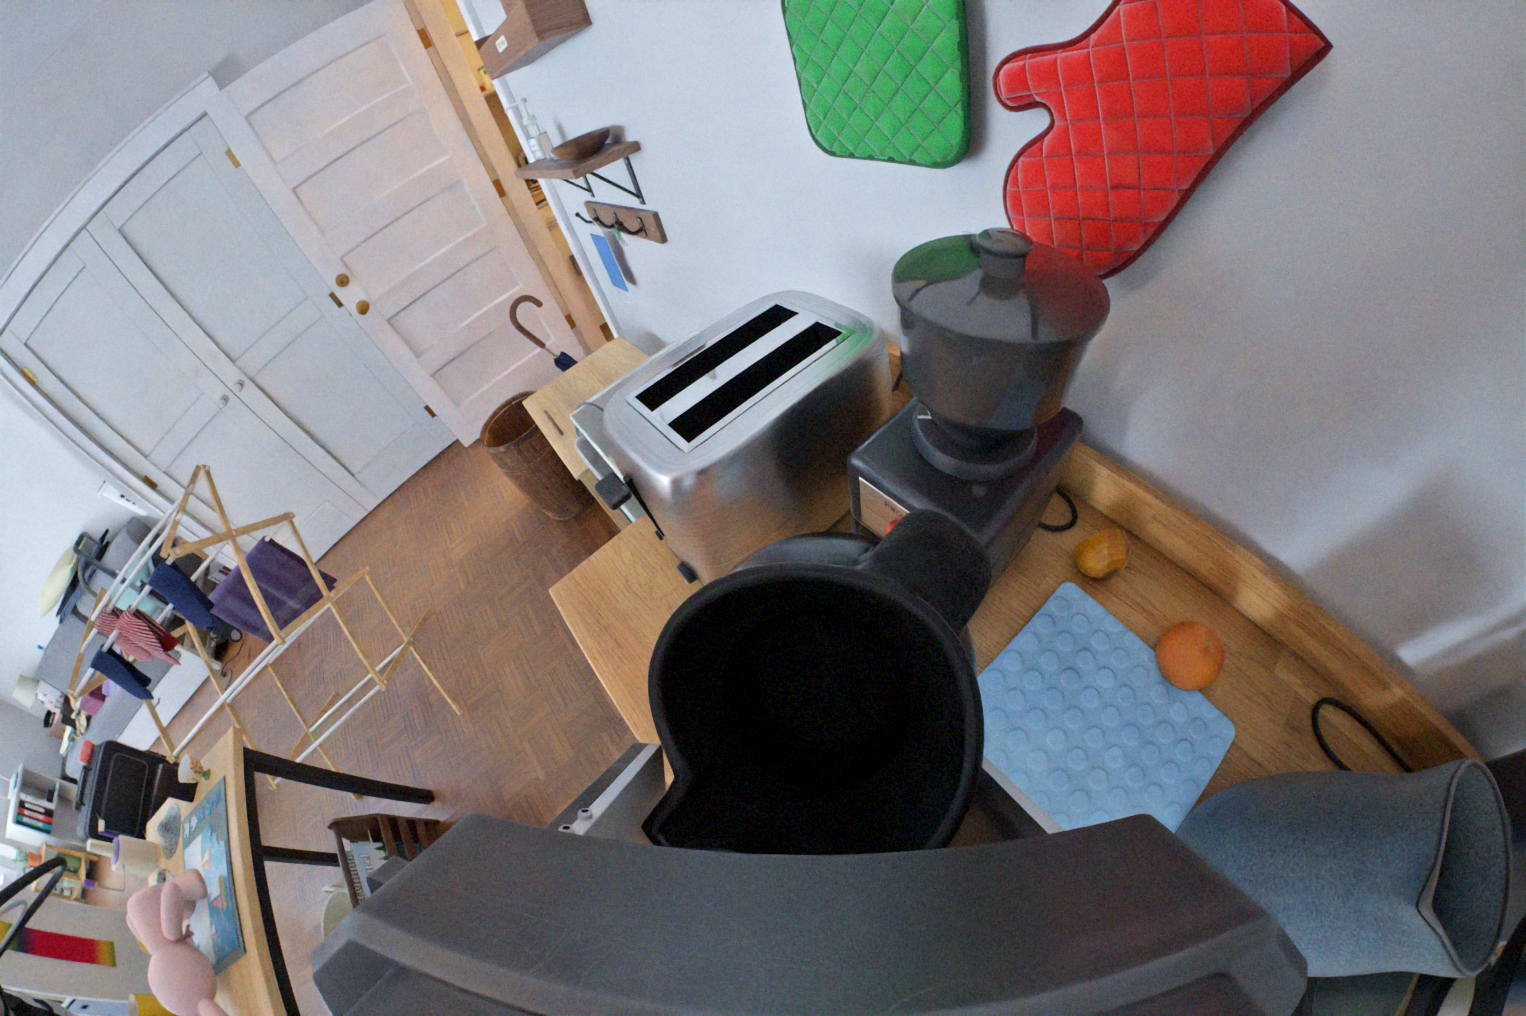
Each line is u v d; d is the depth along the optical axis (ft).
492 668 4.860
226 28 2.063
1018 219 0.990
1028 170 0.873
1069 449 0.942
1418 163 0.246
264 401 5.041
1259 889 0.431
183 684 5.369
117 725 4.217
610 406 1.277
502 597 5.440
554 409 3.942
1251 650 0.994
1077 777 0.975
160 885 1.097
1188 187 0.626
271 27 2.457
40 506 3.493
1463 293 0.275
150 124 2.035
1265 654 0.970
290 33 2.672
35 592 3.612
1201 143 0.533
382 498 7.288
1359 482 0.652
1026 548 1.407
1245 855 0.502
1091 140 0.705
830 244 1.802
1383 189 0.335
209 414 4.455
